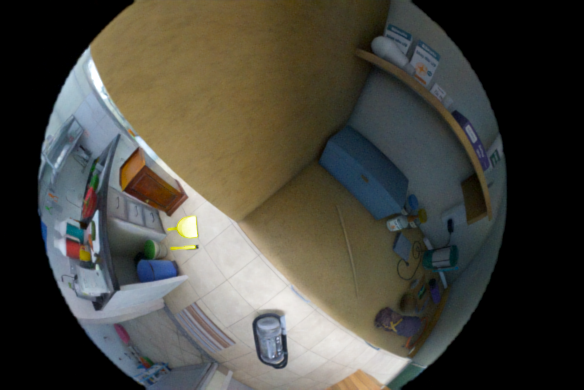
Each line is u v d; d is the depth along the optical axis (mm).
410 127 222
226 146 139
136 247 749
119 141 768
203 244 1072
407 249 289
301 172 444
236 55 62
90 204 280
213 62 57
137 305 389
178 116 73
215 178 165
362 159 319
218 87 79
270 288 921
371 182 309
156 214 1081
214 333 647
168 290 739
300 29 59
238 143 150
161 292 639
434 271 202
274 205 391
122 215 549
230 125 121
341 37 80
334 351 518
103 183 416
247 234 352
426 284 195
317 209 386
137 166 626
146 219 859
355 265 304
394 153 330
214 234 1122
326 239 345
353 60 138
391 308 204
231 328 705
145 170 678
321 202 396
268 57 79
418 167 262
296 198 402
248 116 128
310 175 439
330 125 325
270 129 172
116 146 676
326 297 267
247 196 283
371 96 273
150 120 56
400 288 235
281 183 390
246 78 87
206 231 1130
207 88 73
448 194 165
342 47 100
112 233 448
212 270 969
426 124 163
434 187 221
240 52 62
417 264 262
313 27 59
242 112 118
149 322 505
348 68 154
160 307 634
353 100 301
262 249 335
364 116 348
